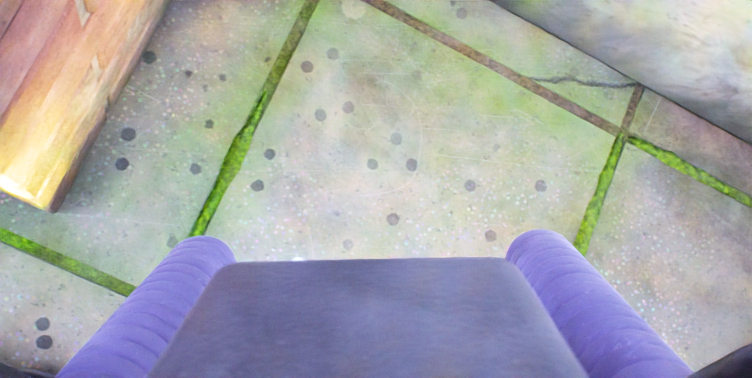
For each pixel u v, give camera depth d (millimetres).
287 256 849
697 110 998
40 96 501
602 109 973
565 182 946
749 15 778
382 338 60
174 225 825
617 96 981
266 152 859
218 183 839
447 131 916
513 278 75
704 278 976
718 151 1007
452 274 76
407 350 58
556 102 960
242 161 851
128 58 765
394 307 67
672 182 983
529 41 960
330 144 878
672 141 992
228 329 63
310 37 890
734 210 1000
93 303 793
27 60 436
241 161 849
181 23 856
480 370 54
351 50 900
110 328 131
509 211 922
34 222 791
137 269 809
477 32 944
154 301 144
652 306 952
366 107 895
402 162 897
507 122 937
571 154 953
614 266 947
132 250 811
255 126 861
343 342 60
